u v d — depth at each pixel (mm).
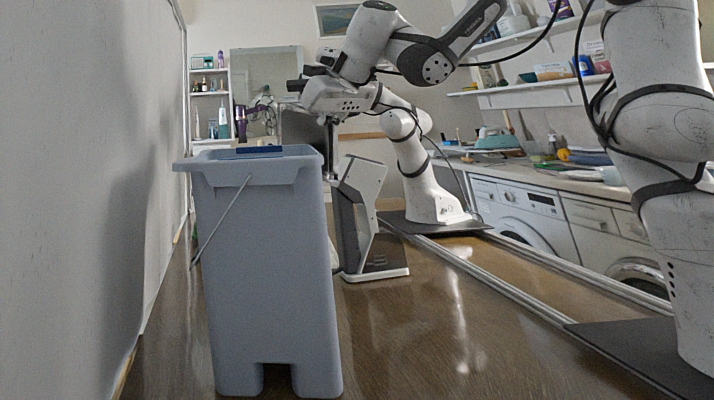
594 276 831
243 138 2583
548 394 528
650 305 725
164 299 881
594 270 1482
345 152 2751
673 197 562
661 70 582
